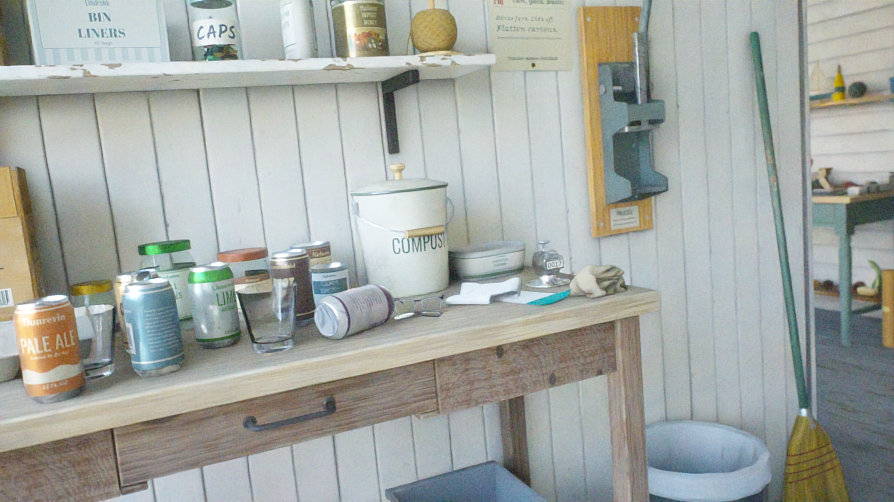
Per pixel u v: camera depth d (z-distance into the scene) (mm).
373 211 1294
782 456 2060
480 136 1568
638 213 1741
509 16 1570
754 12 1872
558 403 1715
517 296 1197
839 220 3470
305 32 1241
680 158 1811
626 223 1728
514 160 1608
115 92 1260
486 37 1556
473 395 1086
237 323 1065
